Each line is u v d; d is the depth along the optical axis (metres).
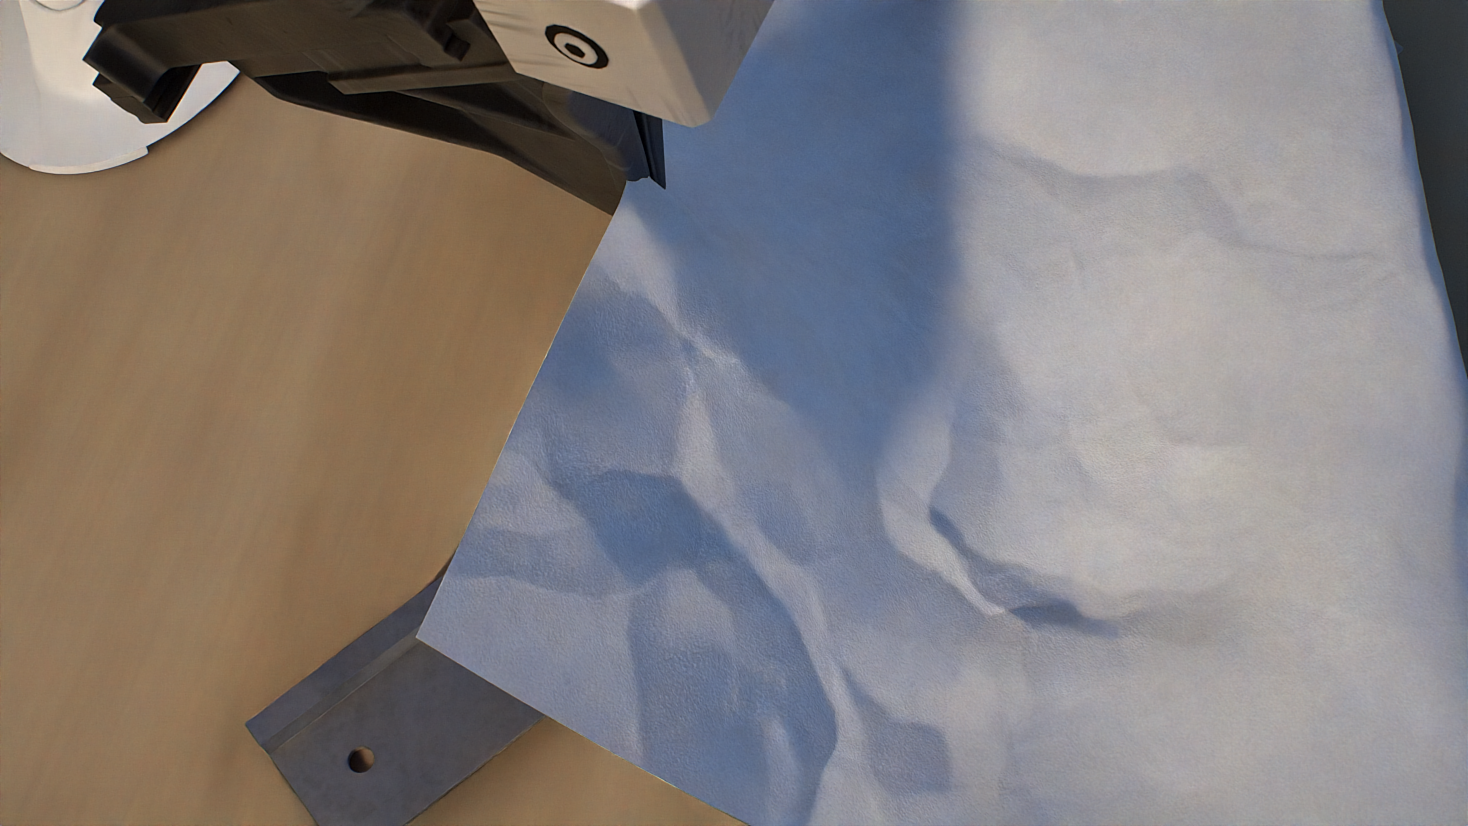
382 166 0.441
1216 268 0.392
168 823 0.378
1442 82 0.431
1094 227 0.406
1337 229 0.385
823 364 0.371
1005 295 0.404
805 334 0.371
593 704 0.322
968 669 0.360
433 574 0.397
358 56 0.270
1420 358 0.370
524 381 0.415
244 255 0.433
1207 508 0.371
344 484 0.407
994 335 0.400
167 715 0.388
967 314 0.402
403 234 0.433
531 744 0.380
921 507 0.374
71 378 0.423
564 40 0.204
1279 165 0.395
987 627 0.366
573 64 0.209
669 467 0.340
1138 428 0.386
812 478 0.359
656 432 0.340
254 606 0.397
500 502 0.321
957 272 0.407
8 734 0.388
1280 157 0.396
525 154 0.359
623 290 0.341
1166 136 0.409
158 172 0.444
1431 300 0.377
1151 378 0.389
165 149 0.447
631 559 0.332
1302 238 0.386
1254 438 0.374
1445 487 0.359
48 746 0.387
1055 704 0.358
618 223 0.343
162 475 0.411
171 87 0.305
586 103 0.306
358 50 0.268
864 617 0.357
